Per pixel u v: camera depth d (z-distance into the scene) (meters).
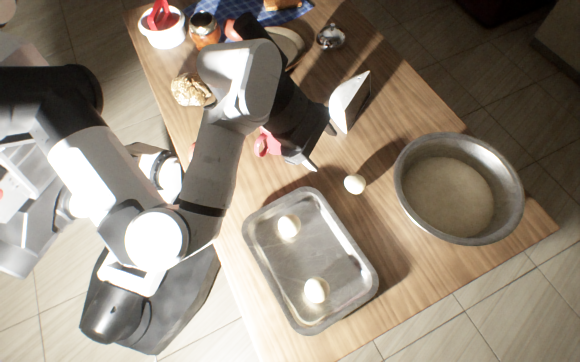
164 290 1.356
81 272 1.563
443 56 2.182
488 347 1.392
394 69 1.003
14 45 0.541
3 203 0.619
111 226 0.440
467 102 2.000
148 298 1.343
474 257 0.737
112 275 1.222
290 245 0.754
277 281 0.715
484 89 2.045
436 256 0.739
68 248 1.618
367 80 0.895
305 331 0.651
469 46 2.221
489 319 1.441
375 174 0.837
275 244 0.756
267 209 0.772
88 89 0.521
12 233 0.723
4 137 0.484
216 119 0.455
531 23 2.318
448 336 1.413
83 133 0.467
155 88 0.983
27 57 0.559
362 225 0.775
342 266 0.731
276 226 0.776
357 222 0.779
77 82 0.509
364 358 1.380
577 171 1.771
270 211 0.778
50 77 0.480
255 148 0.800
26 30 2.365
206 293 1.450
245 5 1.153
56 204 0.797
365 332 0.670
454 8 2.404
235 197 0.814
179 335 1.431
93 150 0.463
